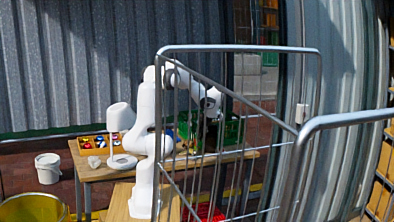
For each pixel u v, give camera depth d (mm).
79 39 2403
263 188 536
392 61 1646
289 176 441
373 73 1658
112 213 1831
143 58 2445
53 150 4654
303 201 2176
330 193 2147
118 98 2569
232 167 3630
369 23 1547
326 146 1992
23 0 2305
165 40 2391
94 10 2326
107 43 2416
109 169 2158
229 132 2388
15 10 2344
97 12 2331
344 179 2095
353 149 2004
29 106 2596
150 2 2305
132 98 2571
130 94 2545
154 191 1209
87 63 2473
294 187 437
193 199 3133
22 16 2357
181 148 2290
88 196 2199
